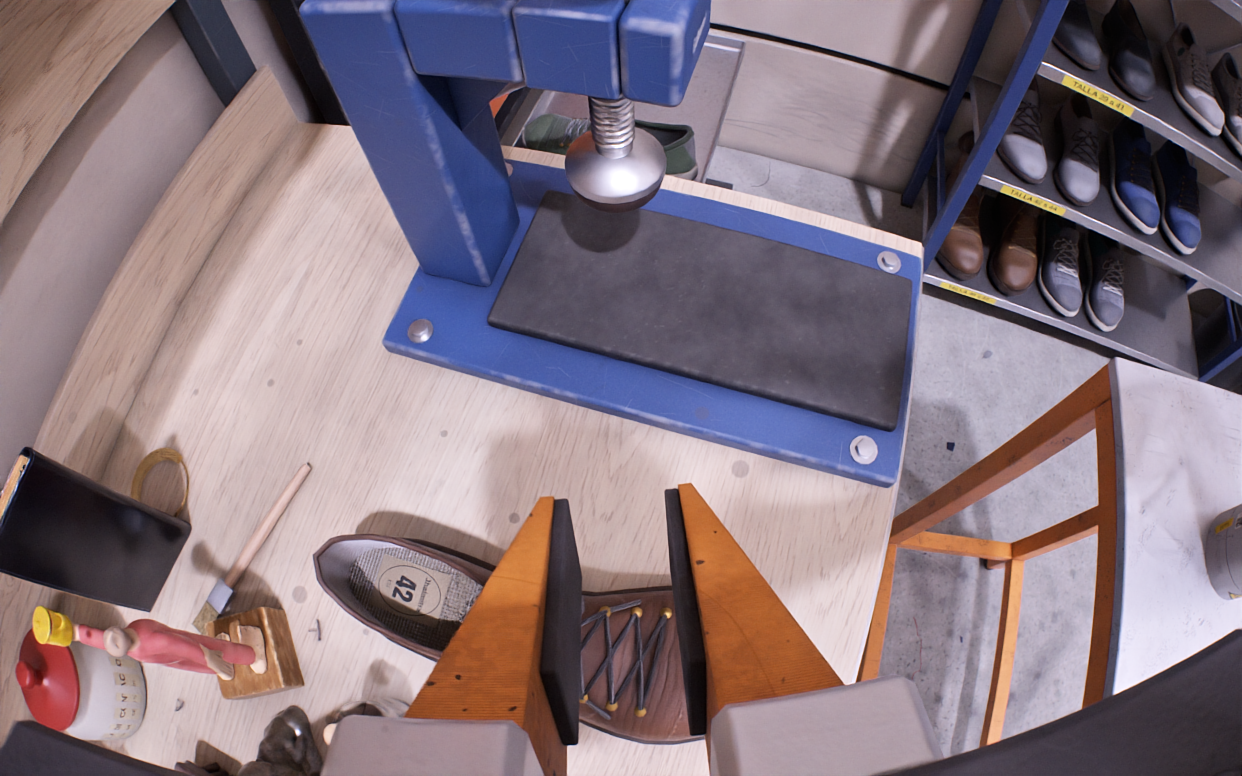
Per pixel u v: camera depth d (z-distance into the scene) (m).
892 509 0.443
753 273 0.485
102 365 0.452
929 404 1.411
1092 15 0.867
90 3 0.314
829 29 1.266
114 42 0.358
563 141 1.009
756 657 0.059
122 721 0.354
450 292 0.505
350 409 0.488
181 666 0.316
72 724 0.311
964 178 1.087
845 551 0.428
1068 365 1.429
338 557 0.386
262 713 0.392
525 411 0.481
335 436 0.479
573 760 0.379
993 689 1.031
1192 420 0.462
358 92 0.324
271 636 0.390
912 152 1.503
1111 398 0.497
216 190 0.544
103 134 0.425
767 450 0.444
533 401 0.484
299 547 0.444
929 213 1.461
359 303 0.527
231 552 0.443
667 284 0.484
